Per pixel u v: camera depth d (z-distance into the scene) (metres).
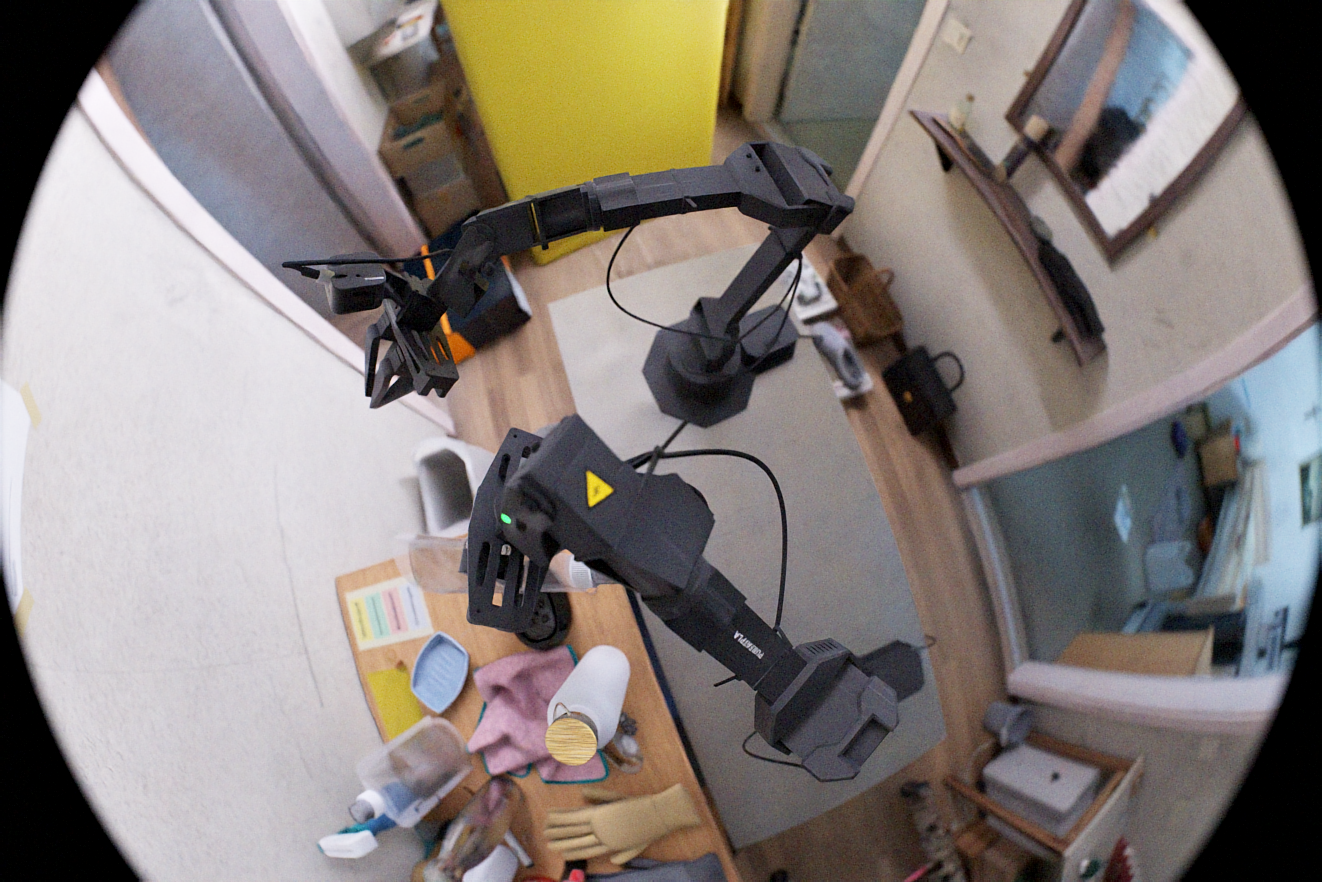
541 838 0.468
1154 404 0.478
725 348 0.597
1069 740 0.750
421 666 0.530
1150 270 0.399
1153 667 0.578
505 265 1.375
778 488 0.305
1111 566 1.261
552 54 0.811
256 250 0.992
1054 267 0.630
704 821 0.483
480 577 0.273
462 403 1.456
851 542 0.688
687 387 0.701
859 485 0.714
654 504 0.228
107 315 0.143
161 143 0.328
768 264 0.479
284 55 0.490
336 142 0.894
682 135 1.295
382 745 0.500
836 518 0.699
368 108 1.028
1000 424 1.090
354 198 1.142
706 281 0.818
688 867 0.429
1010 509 1.358
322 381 0.701
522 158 1.096
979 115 0.698
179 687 0.174
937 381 1.259
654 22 0.825
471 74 0.755
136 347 0.207
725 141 1.834
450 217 1.567
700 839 0.473
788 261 0.464
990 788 0.939
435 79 1.821
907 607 0.655
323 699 0.425
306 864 0.195
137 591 0.162
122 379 0.182
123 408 0.184
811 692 0.280
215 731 0.198
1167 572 1.031
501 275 1.320
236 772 0.193
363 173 1.072
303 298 1.354
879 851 0.994
